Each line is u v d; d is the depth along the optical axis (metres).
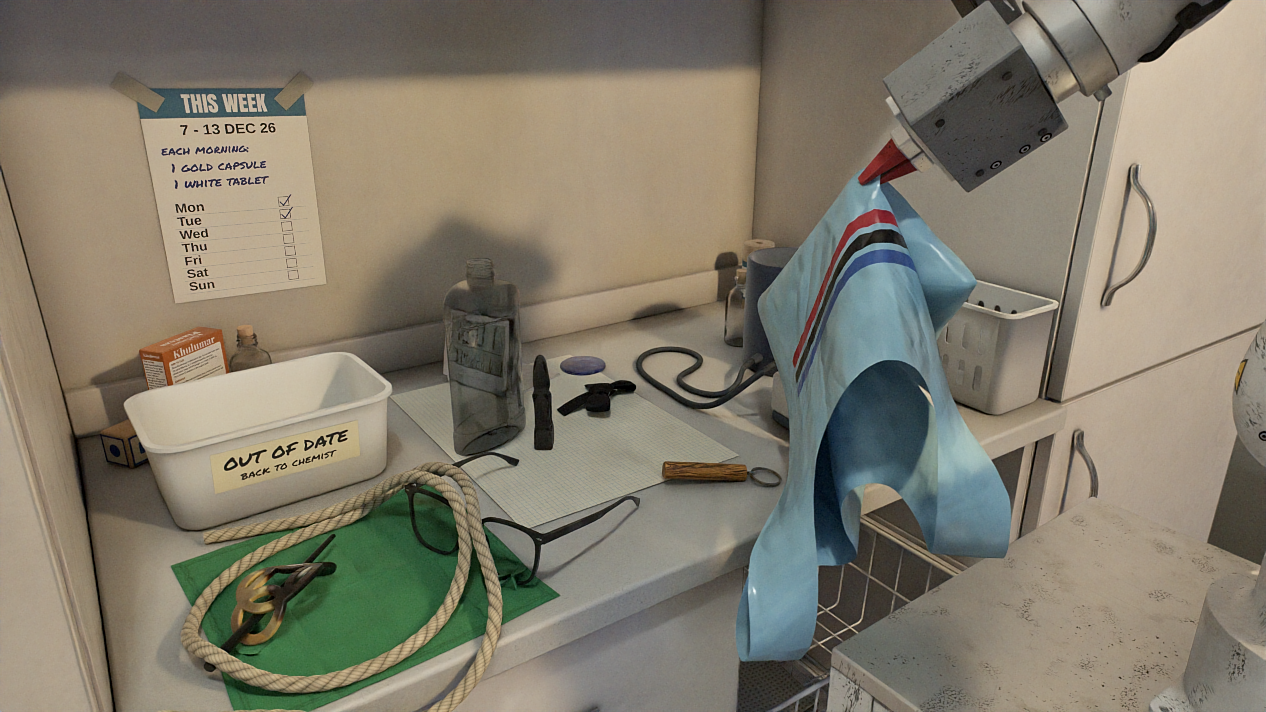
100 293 0.856
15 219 0.808
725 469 0.781
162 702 0.537
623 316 1.218
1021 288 0.967
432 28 0.959
